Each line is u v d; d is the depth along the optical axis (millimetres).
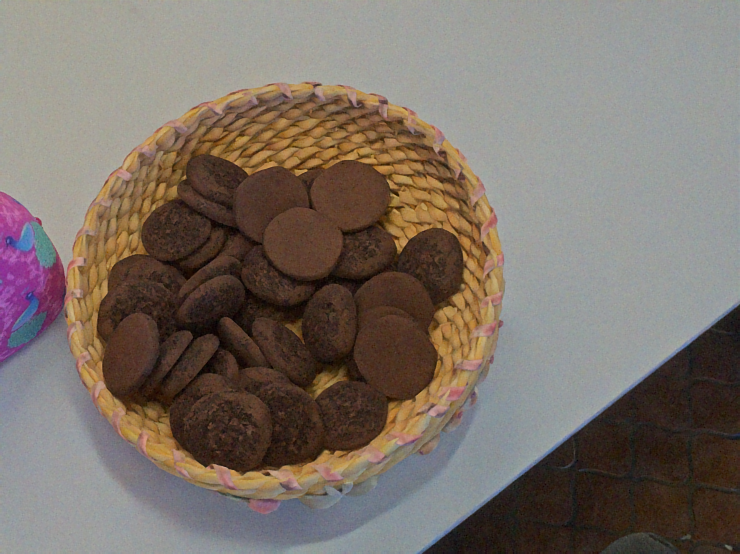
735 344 1864
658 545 1156
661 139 1208
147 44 1284
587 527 1751
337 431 1012
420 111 1233
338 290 1045
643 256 1152
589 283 1142
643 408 1825
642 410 1824
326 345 1044
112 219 1107
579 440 1807
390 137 1094
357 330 1045
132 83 1263
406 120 1044
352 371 1051
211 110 1095
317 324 1055
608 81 1240
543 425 1082
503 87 1242
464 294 1037
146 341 1012
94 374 1009
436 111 1233
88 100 1255
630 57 1252
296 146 1138
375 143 1103
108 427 1098
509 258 1156
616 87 1237
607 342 1115
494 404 1093
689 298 1131
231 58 1272
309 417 1002
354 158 1122
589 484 1777
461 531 1754
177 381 1014
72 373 1122
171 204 1117
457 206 1055
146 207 1130
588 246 1159
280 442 1004
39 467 1084
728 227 1162
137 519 1059
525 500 1770
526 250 1159
